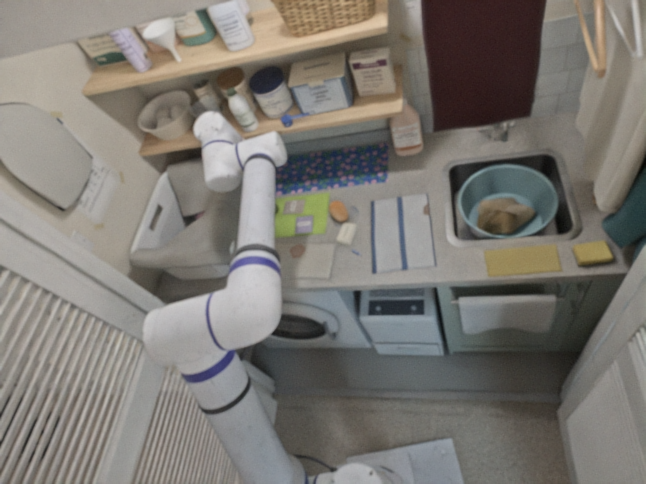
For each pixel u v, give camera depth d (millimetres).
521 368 2020
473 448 1897
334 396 2192
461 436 1936
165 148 1650
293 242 1668
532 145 1603
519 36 960
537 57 1006
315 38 1221
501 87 1074
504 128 1365
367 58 1360
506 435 1890
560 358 1998
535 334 1798
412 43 1463
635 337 971
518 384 1987
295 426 2164
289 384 2294
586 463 1488
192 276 1664
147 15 476
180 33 1366
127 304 1348
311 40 1221
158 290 1726
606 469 1275
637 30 789
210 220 1526
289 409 2220
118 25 490
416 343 2066
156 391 1385
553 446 1821
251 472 964
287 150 1935
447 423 1980
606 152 1176
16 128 1175
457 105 1136
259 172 1135
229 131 1312
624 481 1113
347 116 1455
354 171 1782
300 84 1403
